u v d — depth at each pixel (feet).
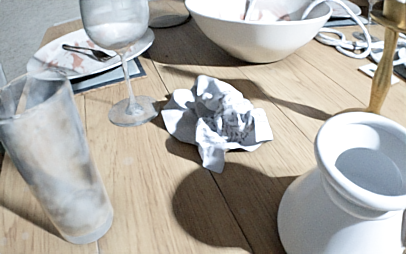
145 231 0.857
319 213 0.646
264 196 0.936
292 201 0.754
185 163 1.075
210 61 1.712
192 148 1.136
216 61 1.708
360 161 0.798
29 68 1.661
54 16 4.706
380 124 0.687
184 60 1.743
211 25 1.410
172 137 1.193
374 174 0.815
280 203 0.820
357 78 1.501
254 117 0.994
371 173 0.825
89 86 1.544
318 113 1.265
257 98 1.380
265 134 1.046
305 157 1.060
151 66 1.709
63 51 1.952
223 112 1.034
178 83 1.530
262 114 1.081
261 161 1.060
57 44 1.989
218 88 1.188
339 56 1.723
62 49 1.970
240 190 0.963
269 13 1.915
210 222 0.873
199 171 1.040
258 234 0.828
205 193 0.962
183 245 0.815
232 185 0.982
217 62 1.697
